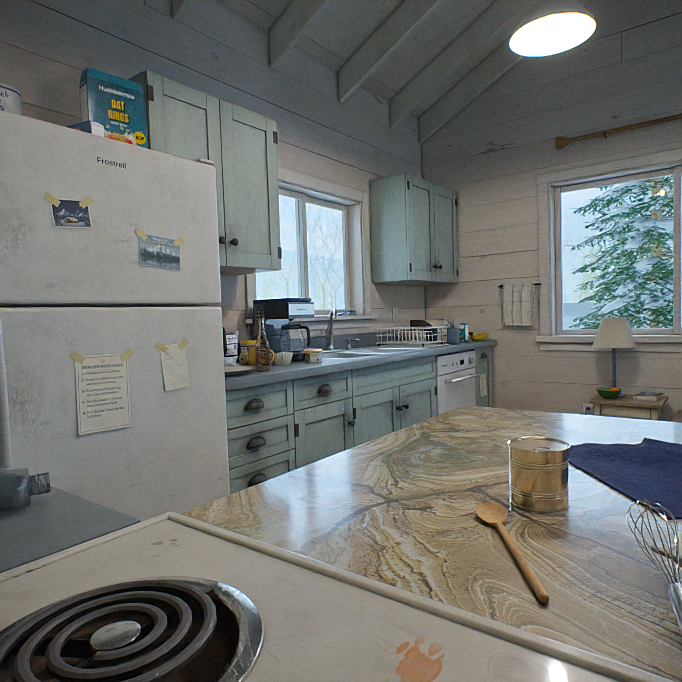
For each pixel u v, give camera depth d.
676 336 3.339
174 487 1.613
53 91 2.046
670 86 3.320
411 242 3.644
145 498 1.535
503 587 0.639
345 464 1.192
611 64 3.513
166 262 1.584
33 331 1.289
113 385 1.452
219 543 0.528
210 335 1.720
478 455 1.231
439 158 4.313
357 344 3.648
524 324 3.896
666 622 0.558
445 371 3.420
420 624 0.379
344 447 2.582
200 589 0.434
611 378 3.629
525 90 3.864
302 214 3.325
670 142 3.338
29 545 0.529
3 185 1.235
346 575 0.447
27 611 0.414
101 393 1.425
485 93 4.047
